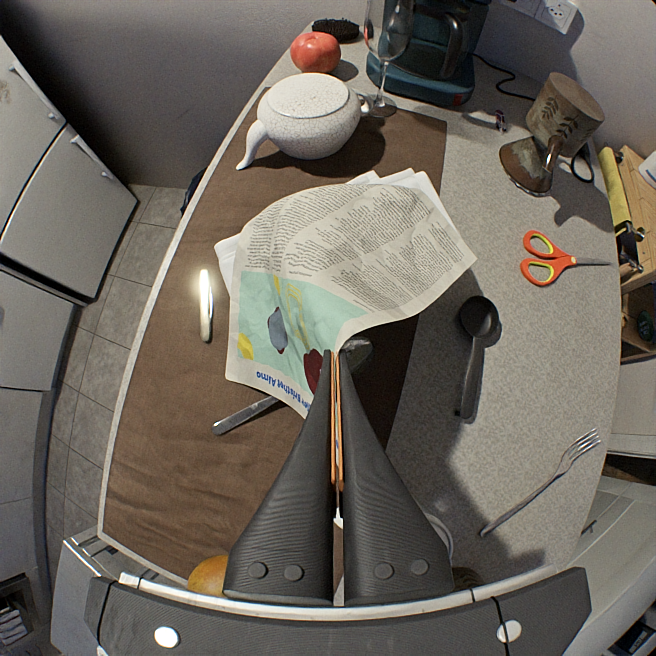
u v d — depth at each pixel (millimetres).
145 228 1383
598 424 297
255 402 320
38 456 1093
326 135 317
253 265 300
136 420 318
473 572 259
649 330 673
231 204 369
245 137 393
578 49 295
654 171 360
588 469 285
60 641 191
